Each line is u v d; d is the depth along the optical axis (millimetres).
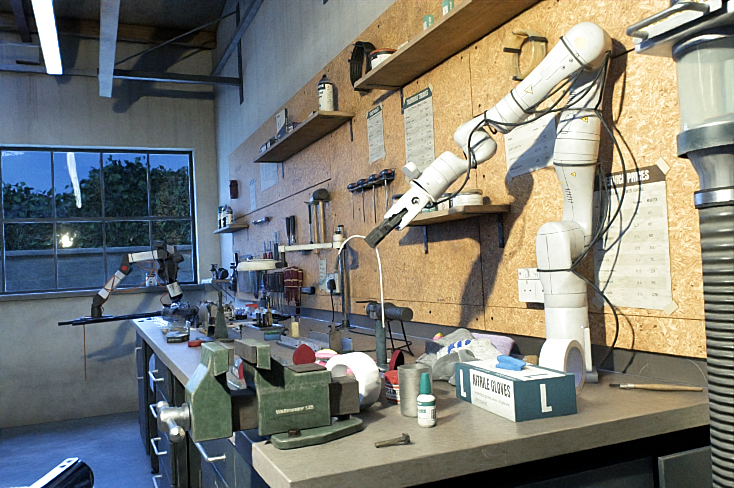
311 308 3431
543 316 1635
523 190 1693
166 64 5844
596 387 1283
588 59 1299
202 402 947
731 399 697
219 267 5936
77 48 5550
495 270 1823
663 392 1206
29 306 5296
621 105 1372
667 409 1078
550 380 1064
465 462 914
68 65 5514
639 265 1340
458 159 1460
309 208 3285
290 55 3695
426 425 1036
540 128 1618
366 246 2674
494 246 1823
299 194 3507
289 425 995
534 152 1643
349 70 2782
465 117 1940
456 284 2021
